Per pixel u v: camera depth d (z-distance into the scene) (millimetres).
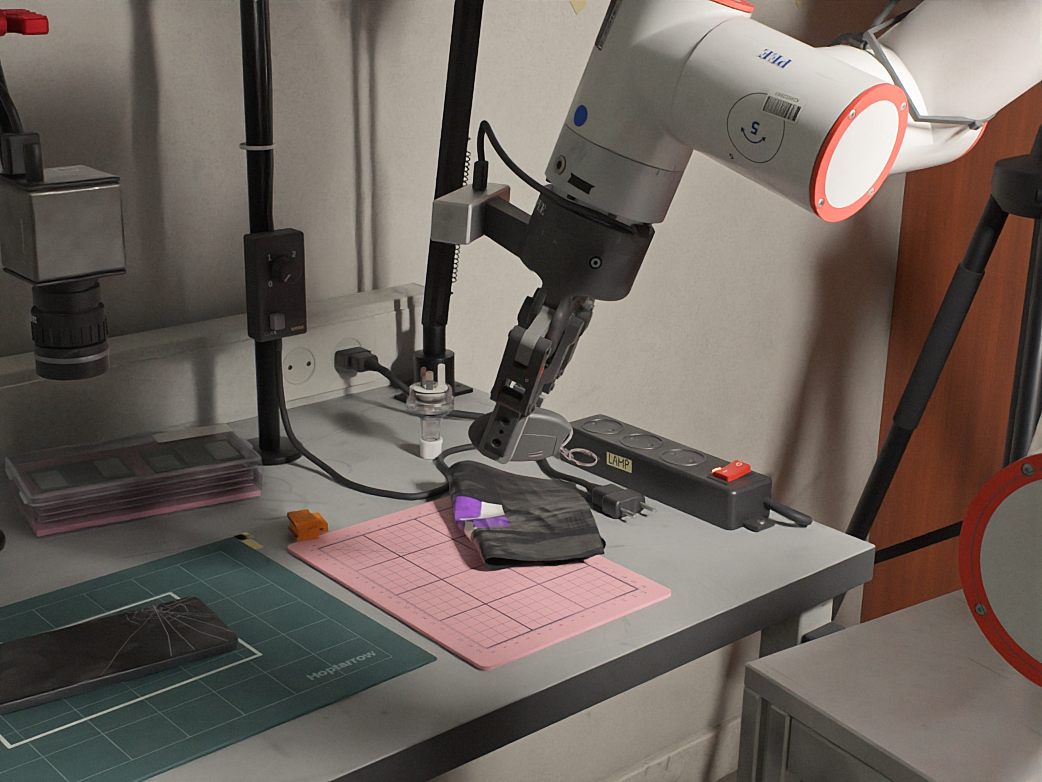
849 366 2118
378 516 1156
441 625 973
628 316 1779
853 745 795
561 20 1588
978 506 657
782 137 757
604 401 1790
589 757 1949
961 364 2076
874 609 2287
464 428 1356
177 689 889
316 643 947
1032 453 643
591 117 837
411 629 974
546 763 1893
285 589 1022
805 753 833
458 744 865
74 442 1254
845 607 2279
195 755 820
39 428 1230
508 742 894
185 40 1303
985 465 2079
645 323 1803
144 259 1331
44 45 1220
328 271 1469
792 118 752
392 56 1454
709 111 786
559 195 867
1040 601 645
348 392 1441
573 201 858
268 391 1255
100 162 1279
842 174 766
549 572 1055
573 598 1015
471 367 1630
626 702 1972
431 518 1145
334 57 1410
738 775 887
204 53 1318
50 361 834
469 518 1128
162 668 907
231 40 1333
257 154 1189
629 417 1828
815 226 1980
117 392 1269
